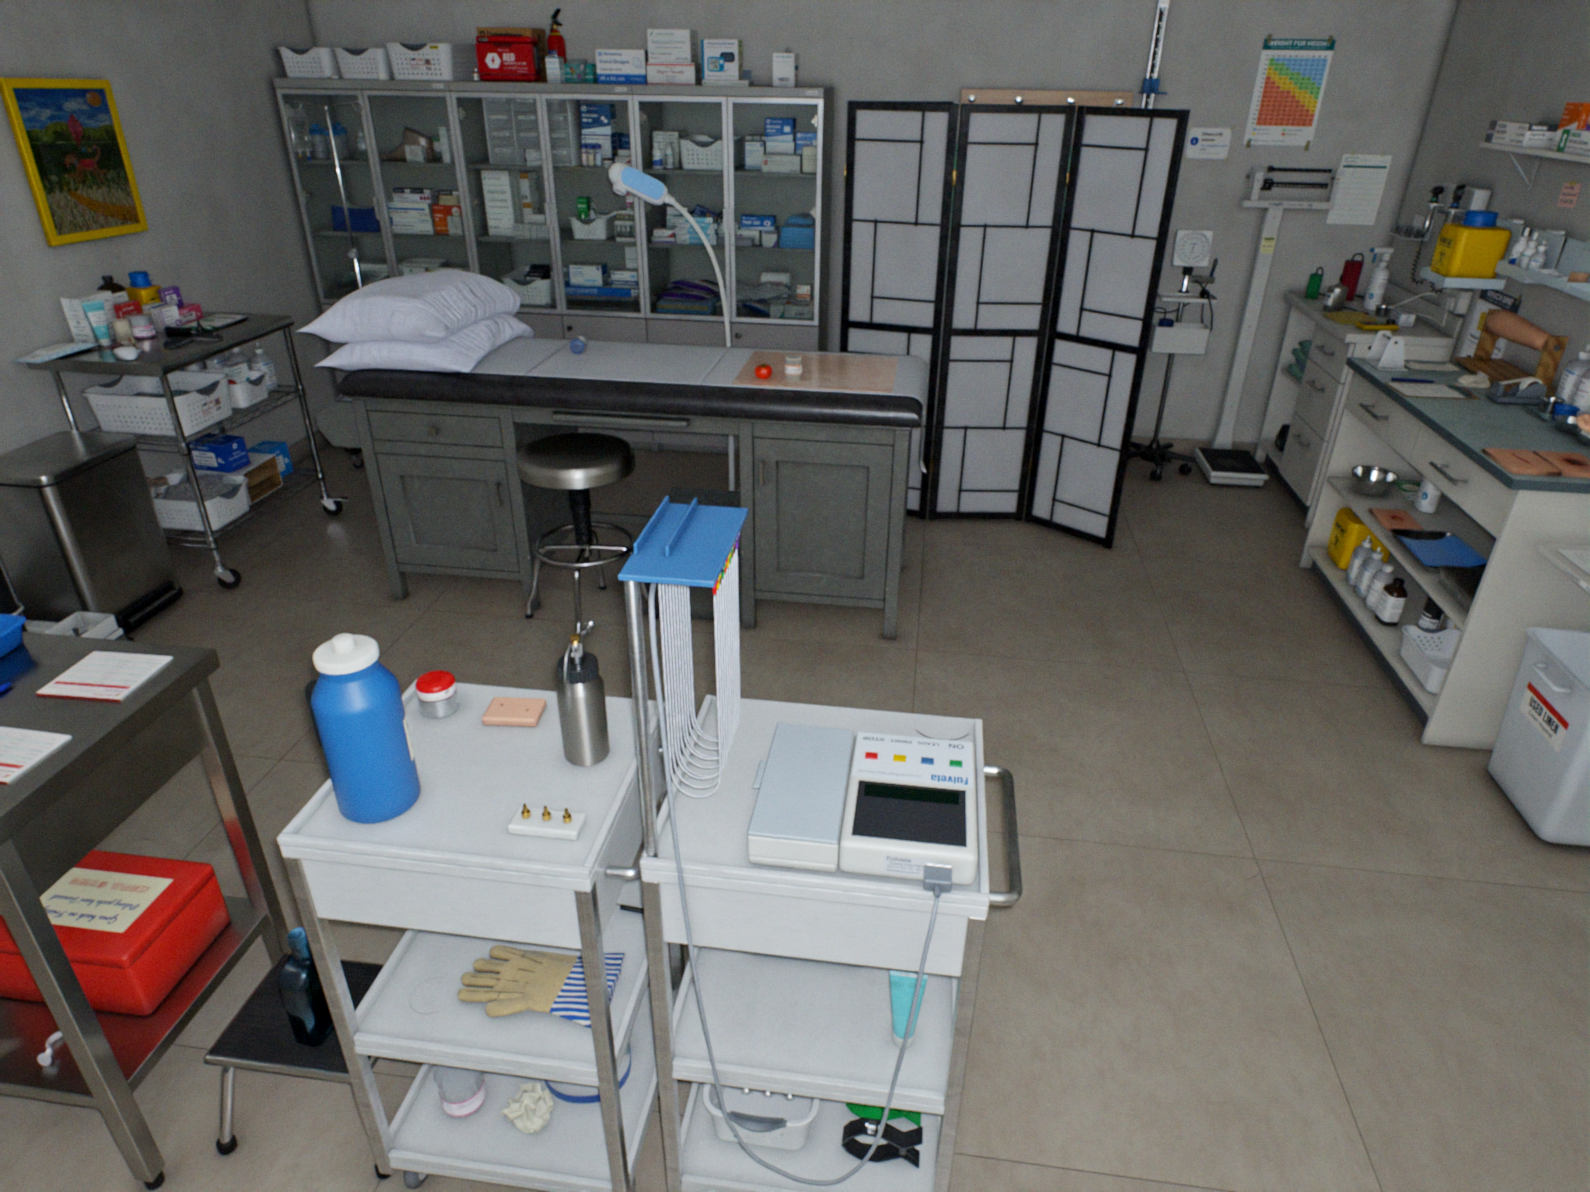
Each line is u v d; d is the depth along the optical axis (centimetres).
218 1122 187.8
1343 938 231.6
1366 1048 205.5
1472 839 262.2
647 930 137.0
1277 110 443.0
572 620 358.5
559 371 333.0
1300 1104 194.1
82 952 173.2
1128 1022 210.3
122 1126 167.1
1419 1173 182.3
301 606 364.9
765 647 343.7
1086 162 369.8
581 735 147.7
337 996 148.5
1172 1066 201.2
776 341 477.7
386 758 135.2
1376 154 445.8
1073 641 350.1
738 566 361.8
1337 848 258.4
